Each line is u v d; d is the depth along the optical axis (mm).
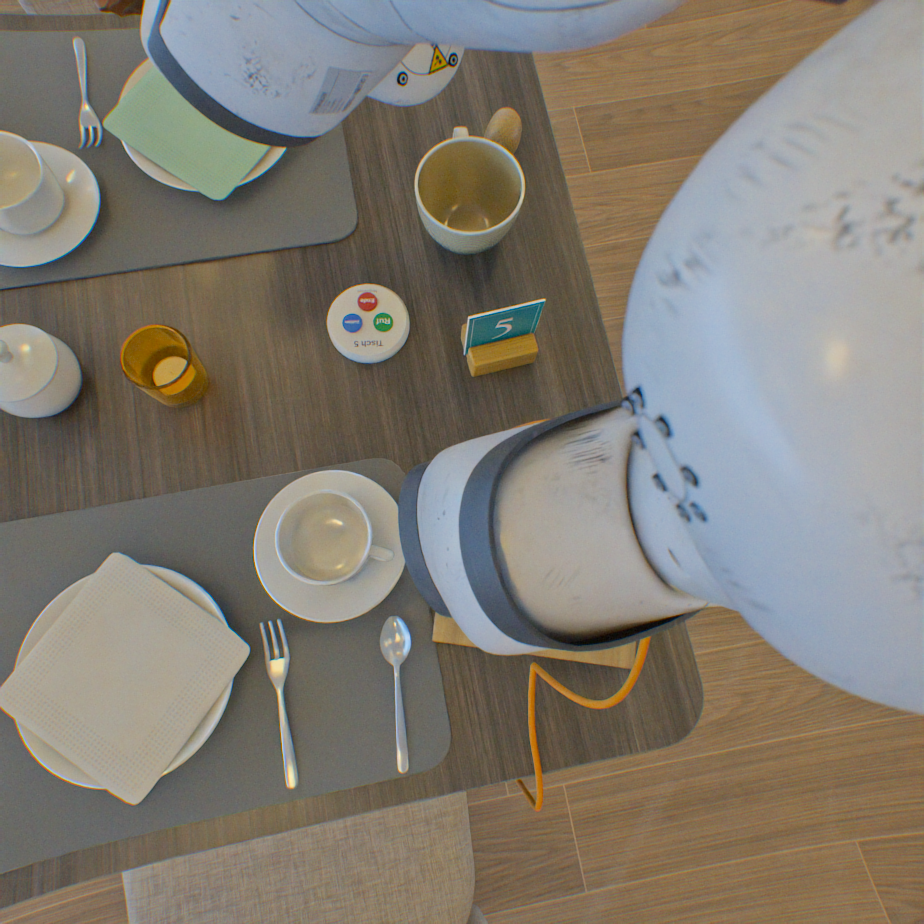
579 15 139
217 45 263
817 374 87
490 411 728
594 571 260
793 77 110
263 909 861
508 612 251
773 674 1401
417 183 700
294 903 863
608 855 1315
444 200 767
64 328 738
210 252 759
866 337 85
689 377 100
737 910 1301
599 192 1656
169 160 761
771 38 1770
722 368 95
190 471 705
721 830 1331
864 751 1372
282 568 667
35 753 617
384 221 778
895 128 90
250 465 708
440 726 649
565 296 762
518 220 783
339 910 863
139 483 700
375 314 732
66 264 751
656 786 1346
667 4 147
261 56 261
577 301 761
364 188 787
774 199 94
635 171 1673
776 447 92
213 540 685
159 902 864
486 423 725
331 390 729
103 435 711
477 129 810
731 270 95
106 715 625
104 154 784
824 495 91
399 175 793
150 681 632
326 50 256
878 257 85
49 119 792
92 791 629
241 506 693
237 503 694
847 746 1373
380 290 739
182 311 746
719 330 95
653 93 1726
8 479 698
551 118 1702
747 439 94
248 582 676
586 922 1288
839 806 1347
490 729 653
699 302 98
